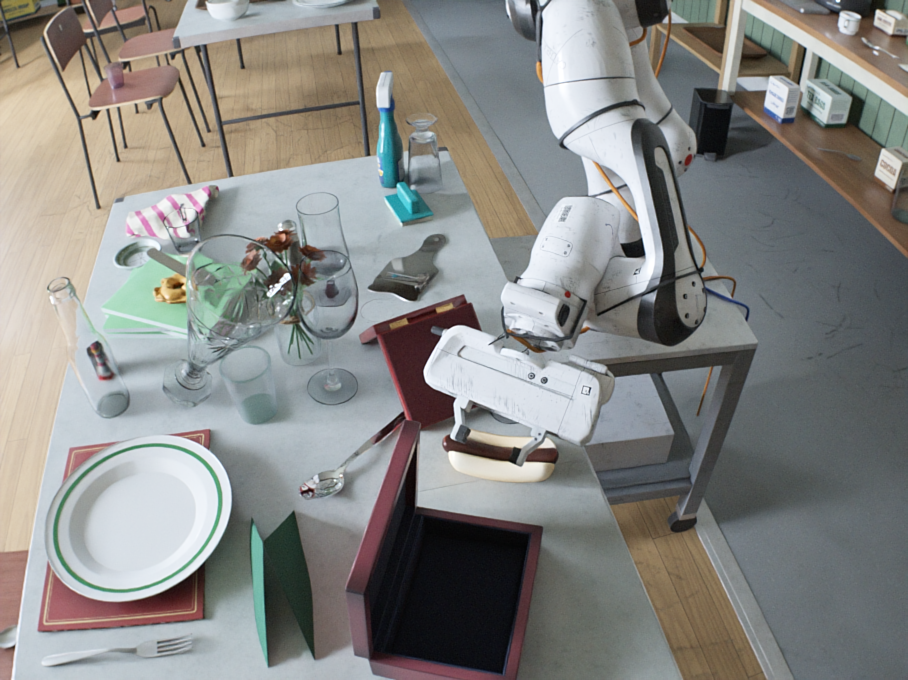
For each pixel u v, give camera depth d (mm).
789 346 2160
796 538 1643
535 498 900
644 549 1655
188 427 1003
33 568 820
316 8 2511
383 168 1444
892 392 1989
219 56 4291
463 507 894
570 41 776
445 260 1283
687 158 1081
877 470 1777
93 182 2843
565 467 935
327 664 739
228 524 879
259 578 758
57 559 804
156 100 2704
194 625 772
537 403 774
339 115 3487
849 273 2438
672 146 1064
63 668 720
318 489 913
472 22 4557
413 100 3590
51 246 2727
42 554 837
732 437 1898
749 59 3316
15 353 2240
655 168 770
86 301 1232
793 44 3121
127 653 741
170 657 740
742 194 2849
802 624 1468
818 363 2098
